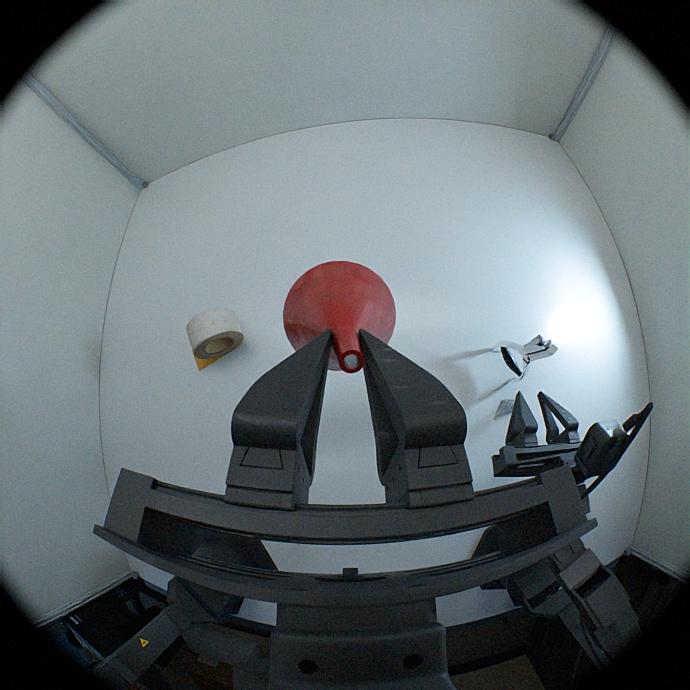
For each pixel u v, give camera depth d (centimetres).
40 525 19.7
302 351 10.6
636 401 33.2
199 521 5.1
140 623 64.2
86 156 35.8
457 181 47.5
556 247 42.2
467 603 31.2
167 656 52.0
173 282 51.4
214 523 5.1
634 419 10.8
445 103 46.6
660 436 26.9
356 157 51.7
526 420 24.1
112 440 46.7
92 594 22.0
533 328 40.2
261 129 54.5
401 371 9.1
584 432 35.0
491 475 36.7
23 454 22.4
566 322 39.4
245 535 6.8
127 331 51.2
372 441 40.5
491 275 42.9
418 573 5.7
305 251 48.1
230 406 44.4
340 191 50.0
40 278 31.1
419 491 5.9
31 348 29.3
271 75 37.9
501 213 45.0
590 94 24.5
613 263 39.4
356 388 42.4
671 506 17.0
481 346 41.0
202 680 47.4
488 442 37.9
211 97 40.0
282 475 6.2
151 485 5.6
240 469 6.2
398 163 50.0
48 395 33.0
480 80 36.7
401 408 7.1
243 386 44.8
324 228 48.6
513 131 49.5
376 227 47.3
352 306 14.8
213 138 53.6
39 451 27.1
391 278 45.1
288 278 47.5
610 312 37.9
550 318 40.0
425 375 8.7
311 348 11.0
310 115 52.2
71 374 41.0
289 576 5.6
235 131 53.2
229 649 67.9
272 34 26.5
